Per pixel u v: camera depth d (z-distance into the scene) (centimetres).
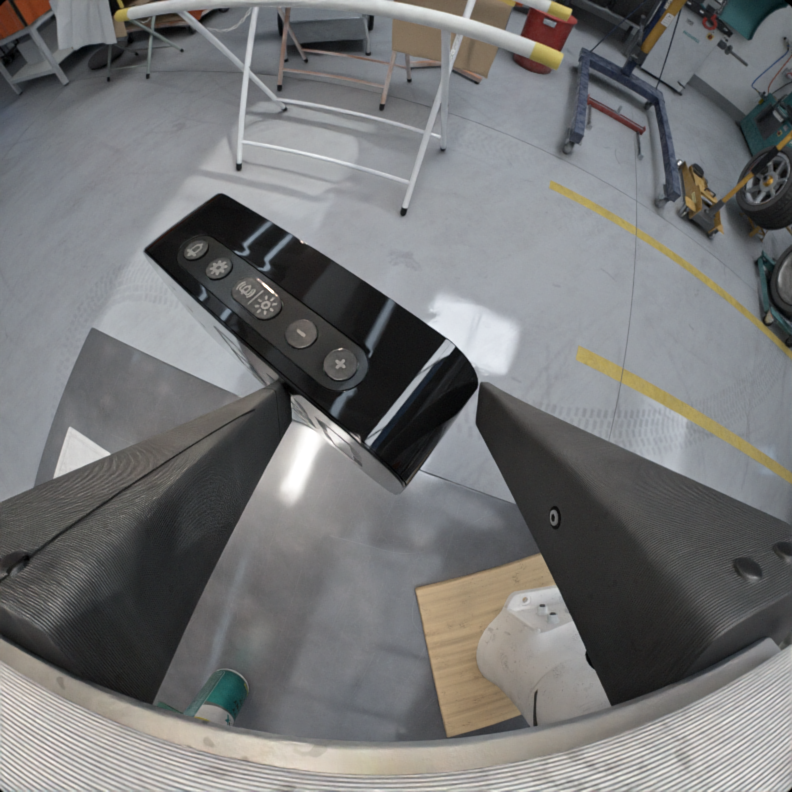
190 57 160.4
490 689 40.9
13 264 123.6
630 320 142.7
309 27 156.9
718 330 148.9
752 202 143.1
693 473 132.3
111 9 90.0
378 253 137.4
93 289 125.2
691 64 167.9
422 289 135.9
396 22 97.2
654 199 161.9
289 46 165.2
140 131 144.1
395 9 55.7
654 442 133.0
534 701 27.3
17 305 120.1
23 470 107.4
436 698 41.3
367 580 44.2
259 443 9.4
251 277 12.0
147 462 5.5
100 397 45.1
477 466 125.3
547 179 154.2
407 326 11.6
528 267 142.2
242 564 43.1
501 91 167.5
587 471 5.8
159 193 136.4
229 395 47.1
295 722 38.8
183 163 140.5
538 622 38.0
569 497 6.0
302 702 39.7
